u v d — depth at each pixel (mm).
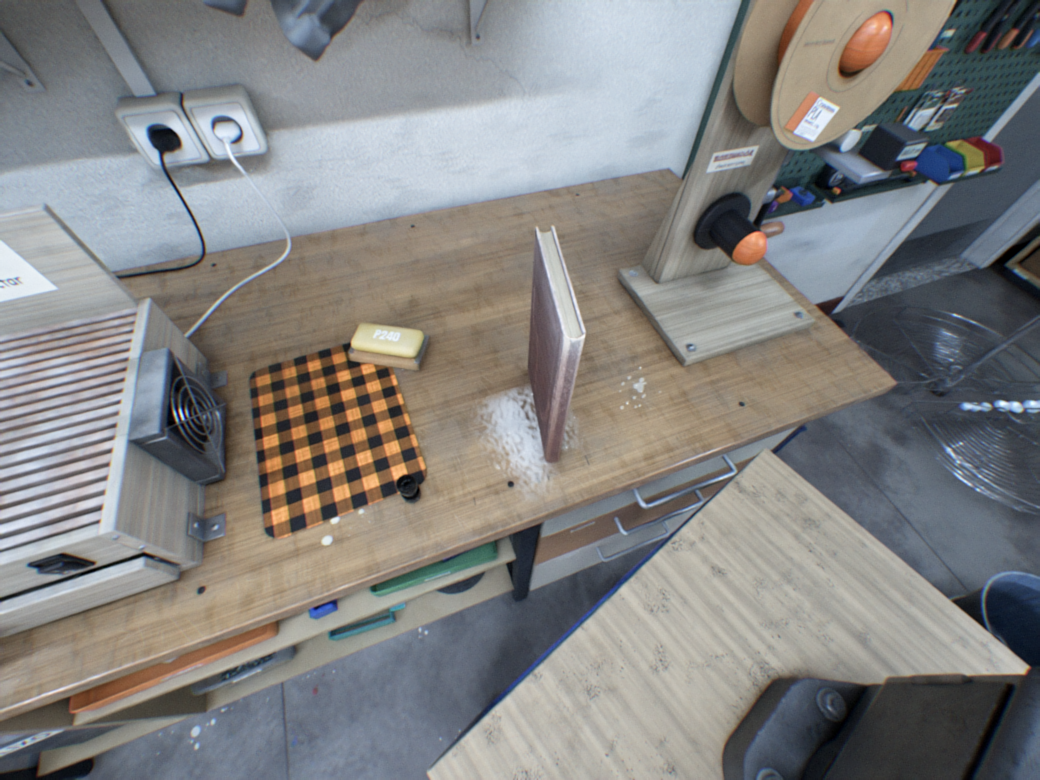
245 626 444
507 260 782
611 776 386
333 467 540
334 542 490
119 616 440
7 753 765
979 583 1346
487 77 734
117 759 1043
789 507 537
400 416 585
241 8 176
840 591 482
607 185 938
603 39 751
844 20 384
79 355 470
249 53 601
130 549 396
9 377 455
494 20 673
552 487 536
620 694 421
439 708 1126
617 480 544
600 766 389
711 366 656
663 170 982
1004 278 2224
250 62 609
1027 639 1197
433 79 707
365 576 470
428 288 734
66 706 672
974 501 1505
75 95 569
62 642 425
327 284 732
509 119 803
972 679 299
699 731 406
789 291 759
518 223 848
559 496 530
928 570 1365
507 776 384
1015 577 1144
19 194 628
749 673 434
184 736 1074
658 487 746
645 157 977
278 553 481
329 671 1164
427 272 757
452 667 1179
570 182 959
